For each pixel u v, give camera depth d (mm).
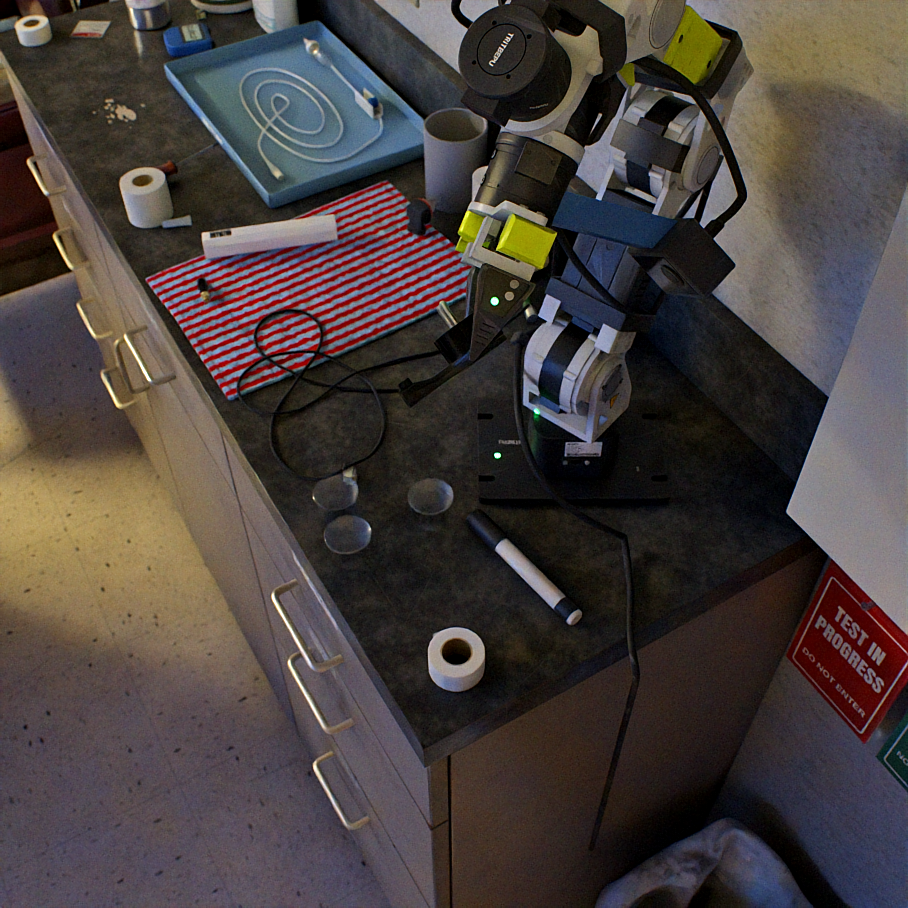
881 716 1018
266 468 1032
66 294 2566
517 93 611
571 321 917
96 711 1845
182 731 1820
